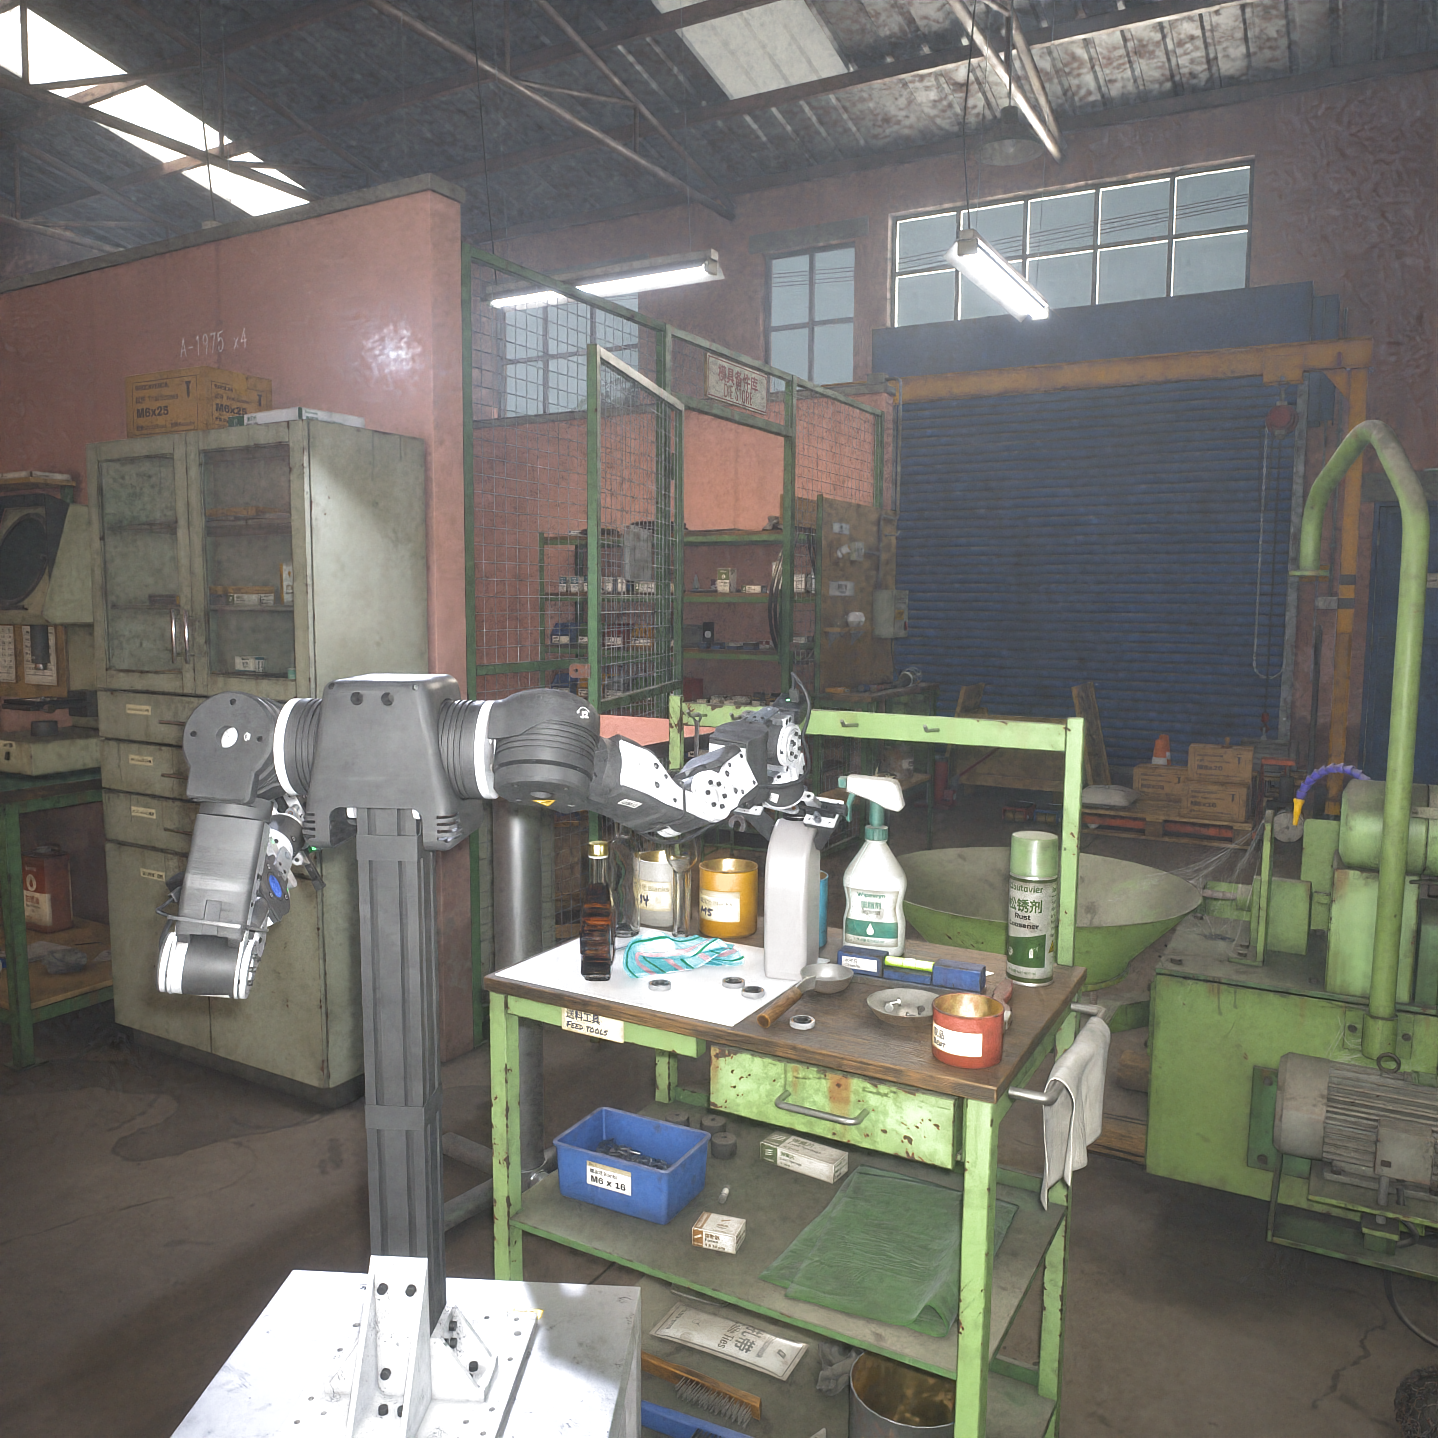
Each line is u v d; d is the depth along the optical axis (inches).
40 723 131.32
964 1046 49.84
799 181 380.49
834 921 185.26
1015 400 353.80
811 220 384.64
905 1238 60.81
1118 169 335.38
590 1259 89.46
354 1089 117.55
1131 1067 120.97
